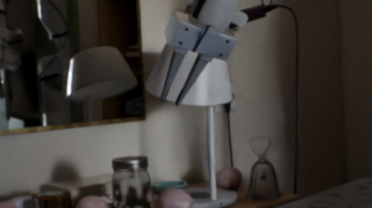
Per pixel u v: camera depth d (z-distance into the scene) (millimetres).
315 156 2147
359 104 2174
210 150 1523
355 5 2155
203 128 1876
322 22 2161
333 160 2200
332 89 2192
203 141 1877
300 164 2107
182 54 1253
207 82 1495
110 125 1701
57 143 1615
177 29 1205
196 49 1235
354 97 2189
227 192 1605
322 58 2162
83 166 1657
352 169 2215
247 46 1969
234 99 1928
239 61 1951
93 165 1674
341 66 2218
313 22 2136
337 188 1463
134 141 1744
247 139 1973
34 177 1579
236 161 1949
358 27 2153
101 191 1539
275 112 2038
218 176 1697
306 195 2126
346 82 2211
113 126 1706
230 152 1900
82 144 1655
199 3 1195
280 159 2054
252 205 1521
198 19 1204
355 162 2203
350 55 2189
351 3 2167
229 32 1258
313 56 2136
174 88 1492
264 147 2013
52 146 1607
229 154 1933
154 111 1779
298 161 2101
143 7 1755
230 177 1677
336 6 2203
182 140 1834
